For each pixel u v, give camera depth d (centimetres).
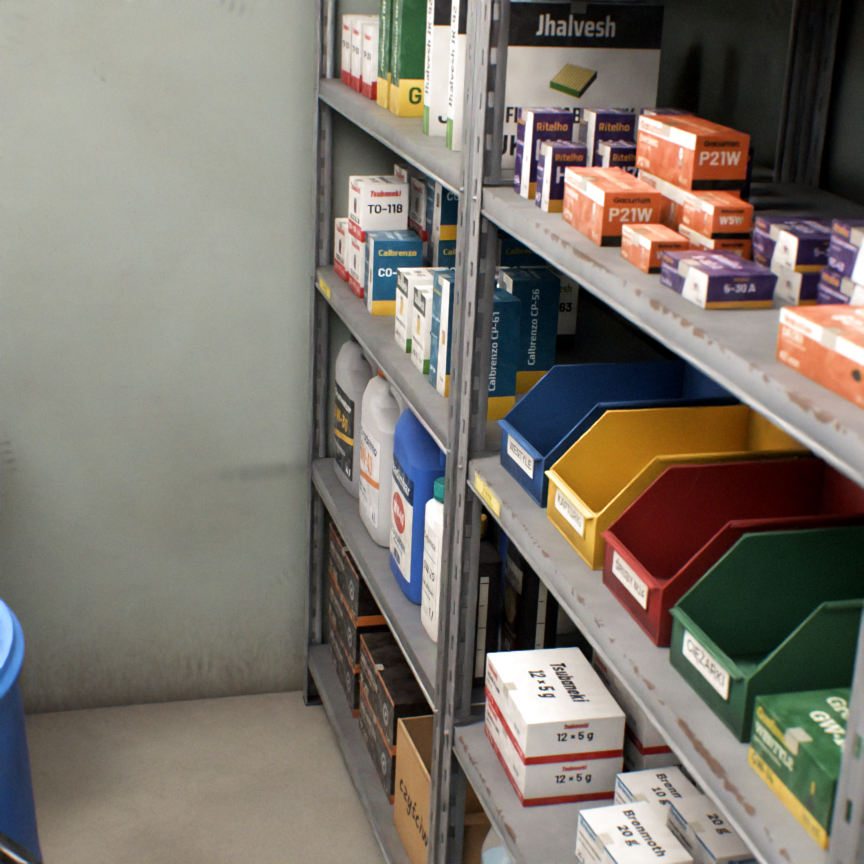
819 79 196.0
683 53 238.9
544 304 220.9
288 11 280.5
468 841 226.2
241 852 271.4
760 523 148.9
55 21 271.1
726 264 140.2
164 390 297.7
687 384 198.9
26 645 307.6
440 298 220.0
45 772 292.6
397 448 249.1
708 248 149.9
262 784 291.9
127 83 277.5
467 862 227.4
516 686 198.0
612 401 198.2
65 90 275.3
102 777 291.8
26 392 291.1
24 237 281.8
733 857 165.3
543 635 221.0
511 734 196.1
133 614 311.2
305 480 311.0
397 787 255.7
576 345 249.7
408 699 260.8
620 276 147.2
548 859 183.1
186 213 287.7
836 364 114.6
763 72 214.1
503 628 227.3
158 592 311.0
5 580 302.1
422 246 259.3
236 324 297.0
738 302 137.4
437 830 221.9
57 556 303.2
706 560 149.2
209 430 302.6
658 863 163.2
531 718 190.5
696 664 141.7
